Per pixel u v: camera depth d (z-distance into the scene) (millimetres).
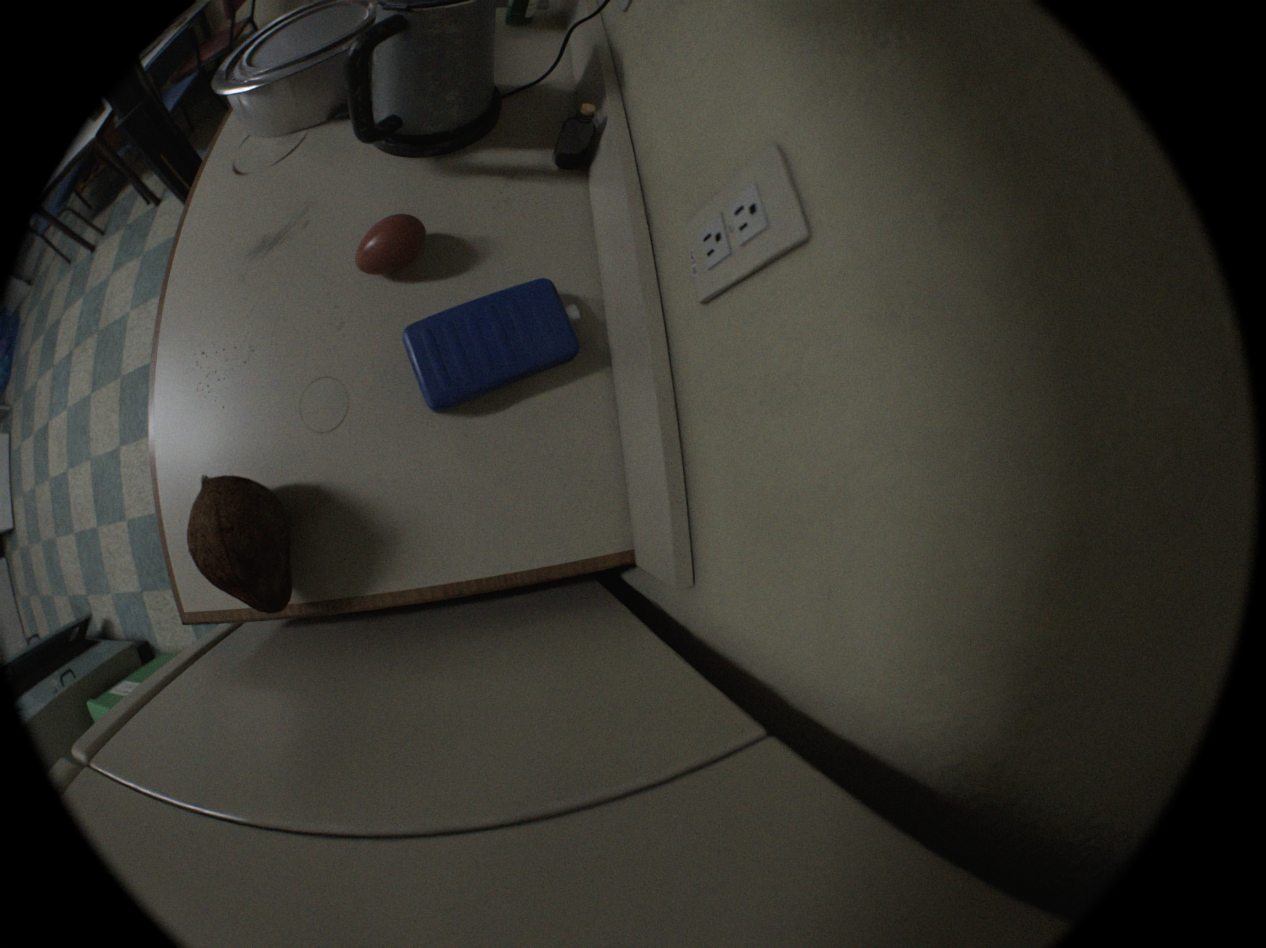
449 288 357
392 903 77
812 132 134
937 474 129
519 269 380
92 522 578
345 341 323
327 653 320
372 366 336
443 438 365
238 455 286
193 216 213
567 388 405
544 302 358
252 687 229
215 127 586
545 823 141
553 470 404
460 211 351
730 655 306
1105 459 57
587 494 418
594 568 424
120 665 486
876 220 125
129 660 552
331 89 219
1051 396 75
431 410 360
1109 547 55
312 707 222
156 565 768
